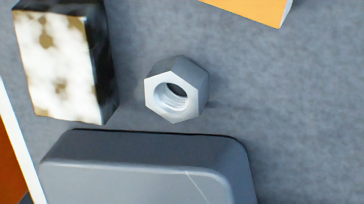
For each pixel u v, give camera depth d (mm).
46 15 476
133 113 523
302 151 494
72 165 516
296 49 459
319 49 454
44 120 552
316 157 493
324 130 481
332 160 490
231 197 487
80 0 483
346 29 442
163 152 504
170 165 492
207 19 468
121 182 508
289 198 517
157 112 494
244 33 465
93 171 512
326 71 460
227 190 484
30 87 509
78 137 535
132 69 505
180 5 469
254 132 499
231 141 501
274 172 510
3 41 528
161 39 486
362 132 473
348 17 438
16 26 488
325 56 455
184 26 476
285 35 457
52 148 532
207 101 498
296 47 458
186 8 469
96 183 516
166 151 504
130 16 485
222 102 495
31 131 562
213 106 499
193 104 482
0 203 957
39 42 488
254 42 466
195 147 501
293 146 494
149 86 485
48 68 496
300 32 452
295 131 488
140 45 493
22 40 492
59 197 534
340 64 455
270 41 462
